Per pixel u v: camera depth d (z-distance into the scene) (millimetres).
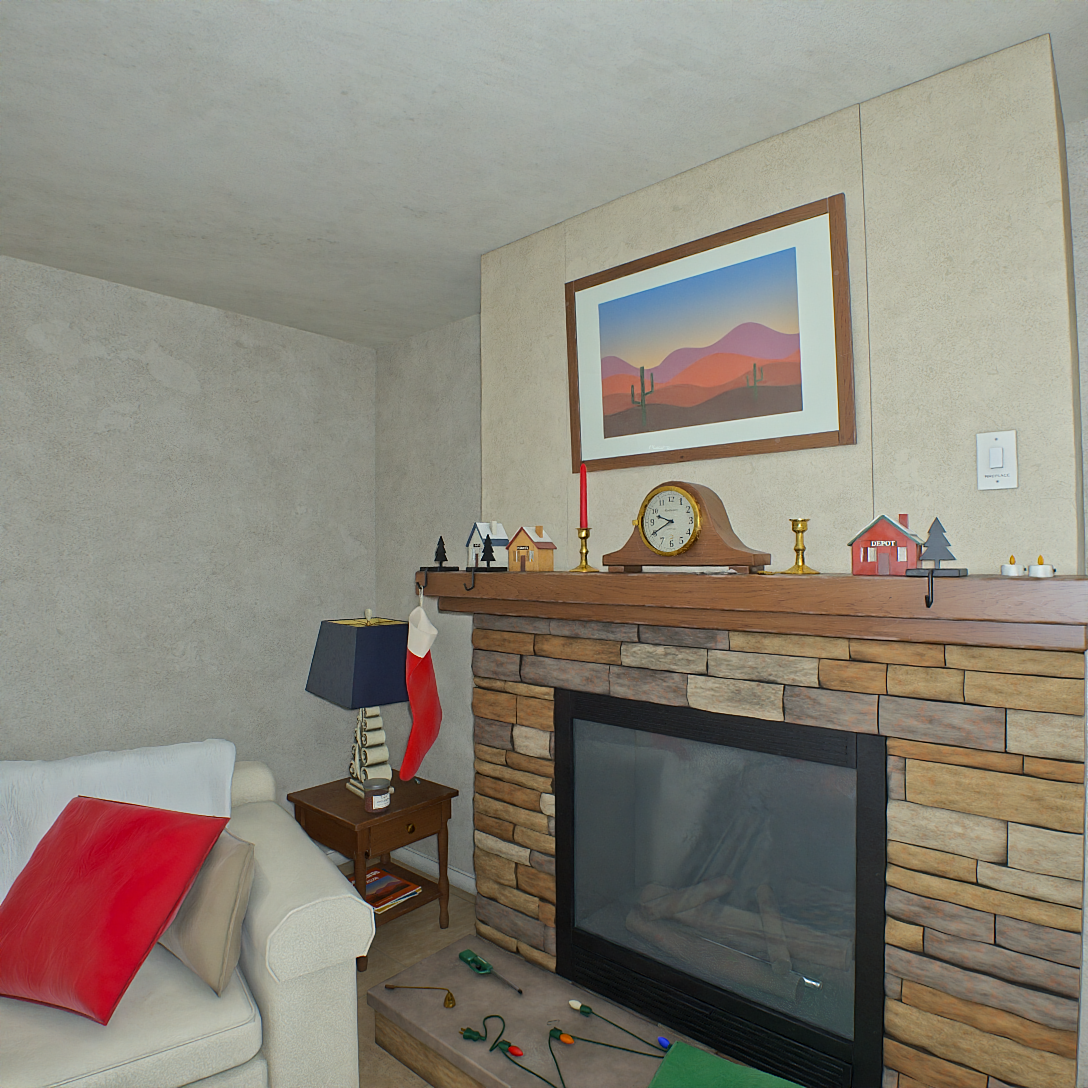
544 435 2107
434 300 2718
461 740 2912
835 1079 1477
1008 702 1286
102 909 1419
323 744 3089
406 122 1582
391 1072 1825
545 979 1993
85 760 1781
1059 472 1265
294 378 3014
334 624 2562
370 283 2537
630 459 1881
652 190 1861
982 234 1348
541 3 1230
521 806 2101
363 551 3274
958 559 1377
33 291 2267
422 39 1317
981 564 1349
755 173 1667
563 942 1994
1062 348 1261
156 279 2449
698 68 1405
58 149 1634
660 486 1687
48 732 2283
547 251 2107
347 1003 1555
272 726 2906
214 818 1630
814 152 1571
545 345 2108
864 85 1449
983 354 1349
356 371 3260
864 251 1499
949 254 1388
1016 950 1268
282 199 1919
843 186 1528
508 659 2138
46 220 1985
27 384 2255
